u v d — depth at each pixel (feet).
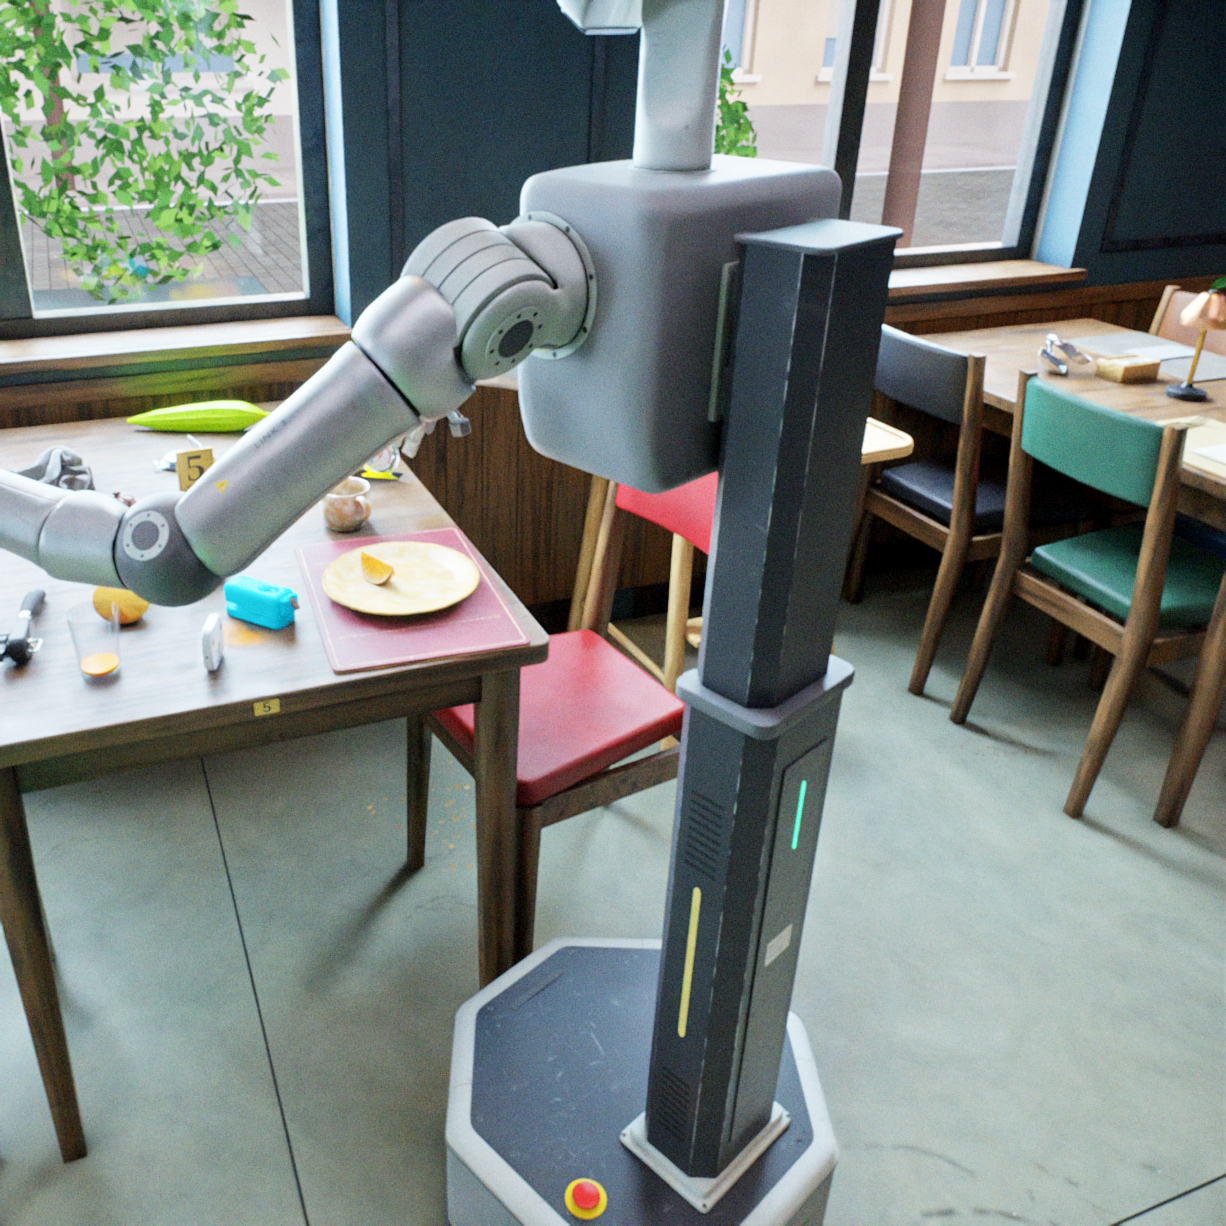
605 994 5.163
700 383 3.214
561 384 3.271
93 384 7.652
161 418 7.296
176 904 6.856
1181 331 9.839
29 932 4.690
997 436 10.864
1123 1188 5.223
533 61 7.844
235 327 8.168
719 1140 4.185
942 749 8.372
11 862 4.519
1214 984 6.338
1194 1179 5.266
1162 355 9.070
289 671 4.662
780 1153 4.443
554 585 9.716
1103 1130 5.497
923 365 8.260
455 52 7.633
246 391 8.061
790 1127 4.548
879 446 7.339
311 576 5.420
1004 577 8.149
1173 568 7.761
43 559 3.061
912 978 6.363
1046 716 8.780
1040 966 6.451
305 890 6.973
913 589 10.735
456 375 2.923
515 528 9.339
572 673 6.461
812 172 3.334
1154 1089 5.710
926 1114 5.571
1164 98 9.933
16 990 6.242
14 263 7.645
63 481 6.297
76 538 3.011
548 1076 4.760
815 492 3.176
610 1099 4.660
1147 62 9.686
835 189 3.381
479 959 5.877
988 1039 5.985
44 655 4.766
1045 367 8.679
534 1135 4.507
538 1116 4.586
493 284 2.839
